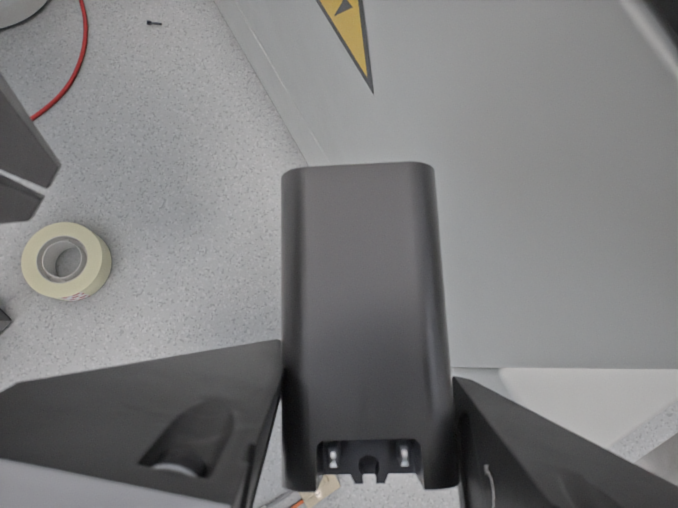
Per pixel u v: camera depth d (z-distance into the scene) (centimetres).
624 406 24.3
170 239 37.7
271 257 38.1
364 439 8.4
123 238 37.4
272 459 35.1
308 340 8.9
